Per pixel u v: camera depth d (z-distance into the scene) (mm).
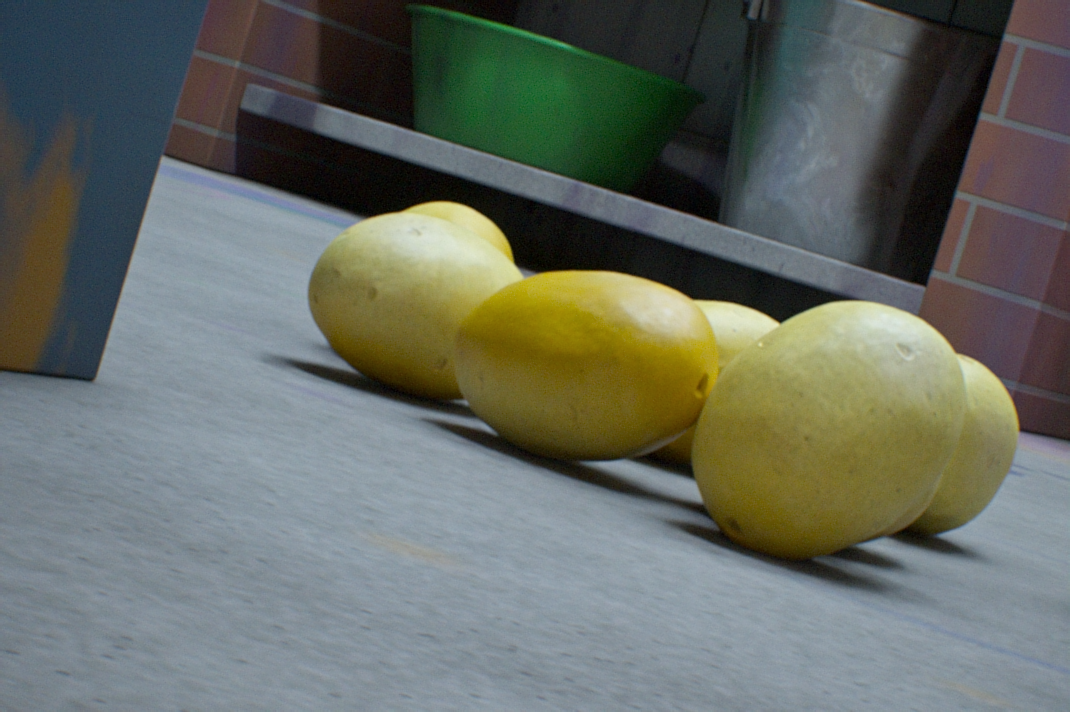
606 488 783
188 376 738
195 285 1083
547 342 791
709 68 3059
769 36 2584
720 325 907
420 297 853
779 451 721
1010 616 770
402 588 493
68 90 614
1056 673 666
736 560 701
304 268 1450
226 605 423
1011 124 2322
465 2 3060
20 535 427
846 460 720
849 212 2550
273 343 925
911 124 2537
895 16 2505
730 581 653
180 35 647
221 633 400
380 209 3033
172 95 651
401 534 561
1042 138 2308
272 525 520
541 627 497
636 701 450
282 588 454
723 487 732
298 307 1138
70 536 440
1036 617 789
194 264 1208
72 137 621
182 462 567
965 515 930
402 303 851
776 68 2572
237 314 1002
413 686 405
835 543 732
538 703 422
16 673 334
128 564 432
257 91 2707
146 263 1122
